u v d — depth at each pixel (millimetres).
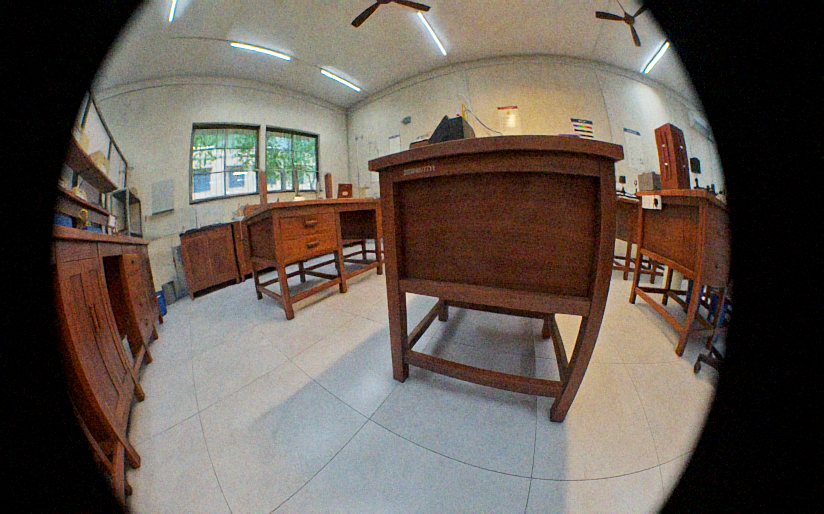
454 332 1122
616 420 269
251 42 1481
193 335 1055
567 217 381
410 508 317
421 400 694
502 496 286
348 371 883
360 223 2440
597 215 316
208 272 2037
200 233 1888
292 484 355
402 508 319
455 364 664
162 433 263
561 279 420
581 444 298
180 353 805
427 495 348
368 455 486
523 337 946
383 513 307
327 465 441
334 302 1694
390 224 661
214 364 809
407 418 620
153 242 1461
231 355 921
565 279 412
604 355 575
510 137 376
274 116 3063
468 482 360
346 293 1884
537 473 302
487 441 471
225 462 336
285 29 1552
